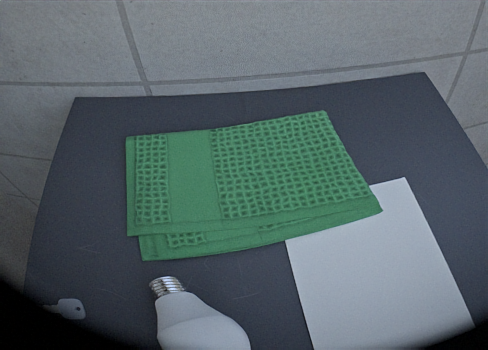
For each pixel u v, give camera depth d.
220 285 0.202
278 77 0.426
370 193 0.276
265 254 0.233
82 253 0.212
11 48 0.362
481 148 0.613
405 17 0.402
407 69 0.447
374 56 0.427
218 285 0.202
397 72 0.447
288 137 0.347
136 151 0.322
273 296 0.193
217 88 0.424
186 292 0.176
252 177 0.301
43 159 0.483
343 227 0.254
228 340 0.125
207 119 0.384
